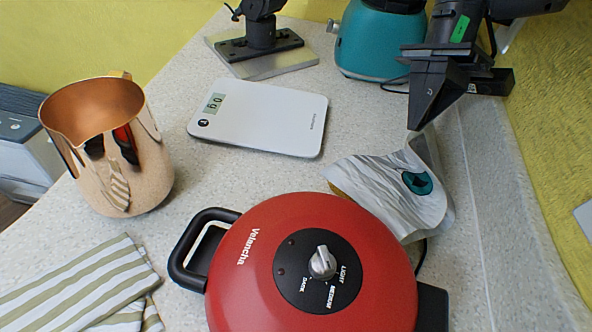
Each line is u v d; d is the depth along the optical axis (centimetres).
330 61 72.0
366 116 60.2
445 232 44.7
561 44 40.3
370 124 58.8
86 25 101.2
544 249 32.4
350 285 29.2
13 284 35.3
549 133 37.8
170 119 54.9
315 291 28.5
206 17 90.5
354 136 56.2
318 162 51.4
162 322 33.8
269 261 30.2
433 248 42.9
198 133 50.7
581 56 36.9
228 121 53.2
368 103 62.9
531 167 39.6
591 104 33.6
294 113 56.1
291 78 66.2
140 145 35.2
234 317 27.3
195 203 44.2
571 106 35.7
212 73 64.9
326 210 34.9
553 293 29.8
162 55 103.4
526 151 41.3
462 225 45.8
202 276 31.0
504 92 42.1
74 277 34.3
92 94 38.2
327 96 63.3
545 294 30.6
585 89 34.8
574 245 31.1
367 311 28.0
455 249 43.1
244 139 50.7
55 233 39.4
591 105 33.6
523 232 35.4
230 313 27.5
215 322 27.7
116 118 42.2
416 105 41.1
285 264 29.9
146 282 35.0
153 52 103.2
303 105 57.8
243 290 28.5
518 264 35.0
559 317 29.0
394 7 56.7
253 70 64.1
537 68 43.2
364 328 27.2
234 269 29.8
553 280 30.3
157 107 56.6
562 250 32.2
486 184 46.1
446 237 44.2
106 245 37.9
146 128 35.4
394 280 30.5
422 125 41.8
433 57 39.2
